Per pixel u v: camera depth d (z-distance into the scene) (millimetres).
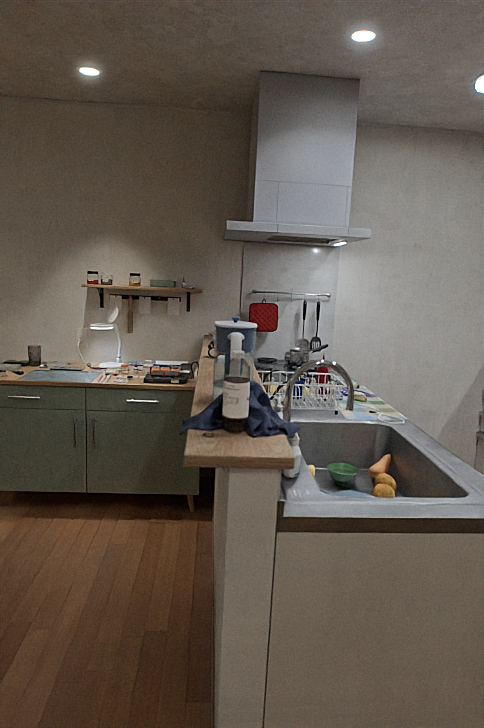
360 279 3329
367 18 1891
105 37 2157
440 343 3449
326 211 2573
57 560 2396
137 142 3078
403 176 3228
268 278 3278
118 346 3296
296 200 2553
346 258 3298
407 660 1256
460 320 3429
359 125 3145
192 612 2079
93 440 2751
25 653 1801
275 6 1842
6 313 3207
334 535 1177
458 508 1245
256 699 1245
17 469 2795
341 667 1245
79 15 1974
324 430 1960
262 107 2461
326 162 2529
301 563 1184
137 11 1925
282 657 1228
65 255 3169
